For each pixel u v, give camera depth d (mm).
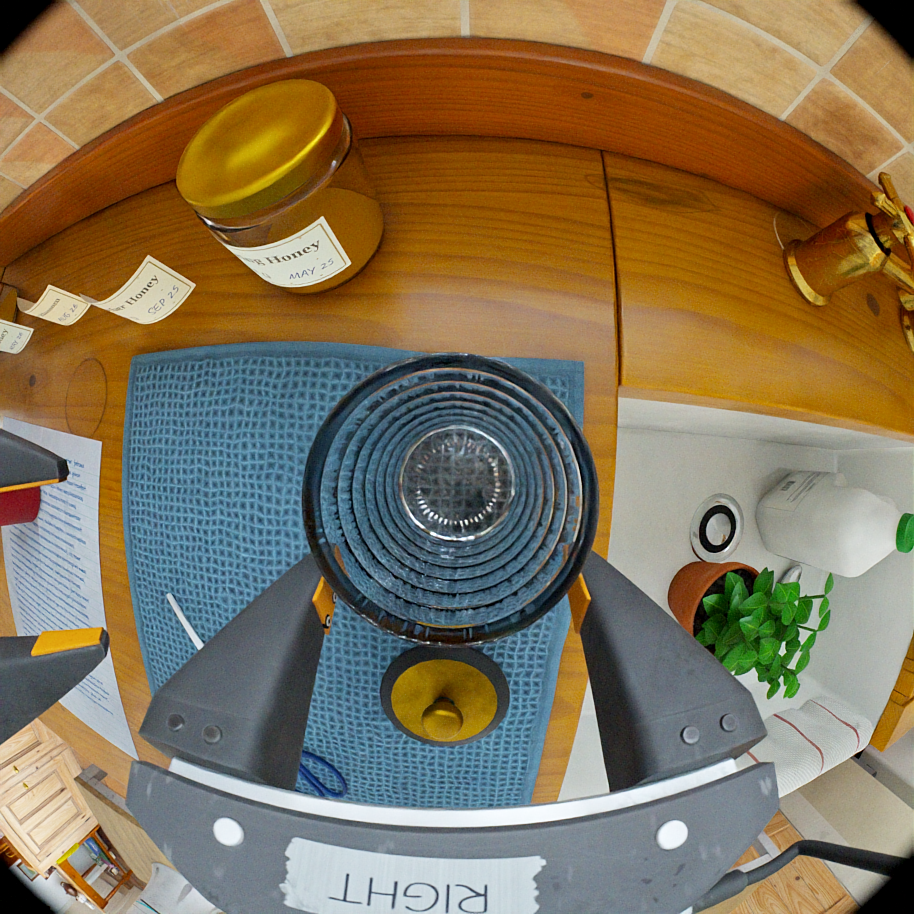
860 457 392
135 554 207
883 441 286
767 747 296
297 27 111
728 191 197
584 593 103
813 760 234
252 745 59
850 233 127
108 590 212
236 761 54
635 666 77
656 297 200
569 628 201
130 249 211
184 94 134
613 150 196
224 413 204
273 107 109
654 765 55
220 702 66
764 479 455
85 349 213
